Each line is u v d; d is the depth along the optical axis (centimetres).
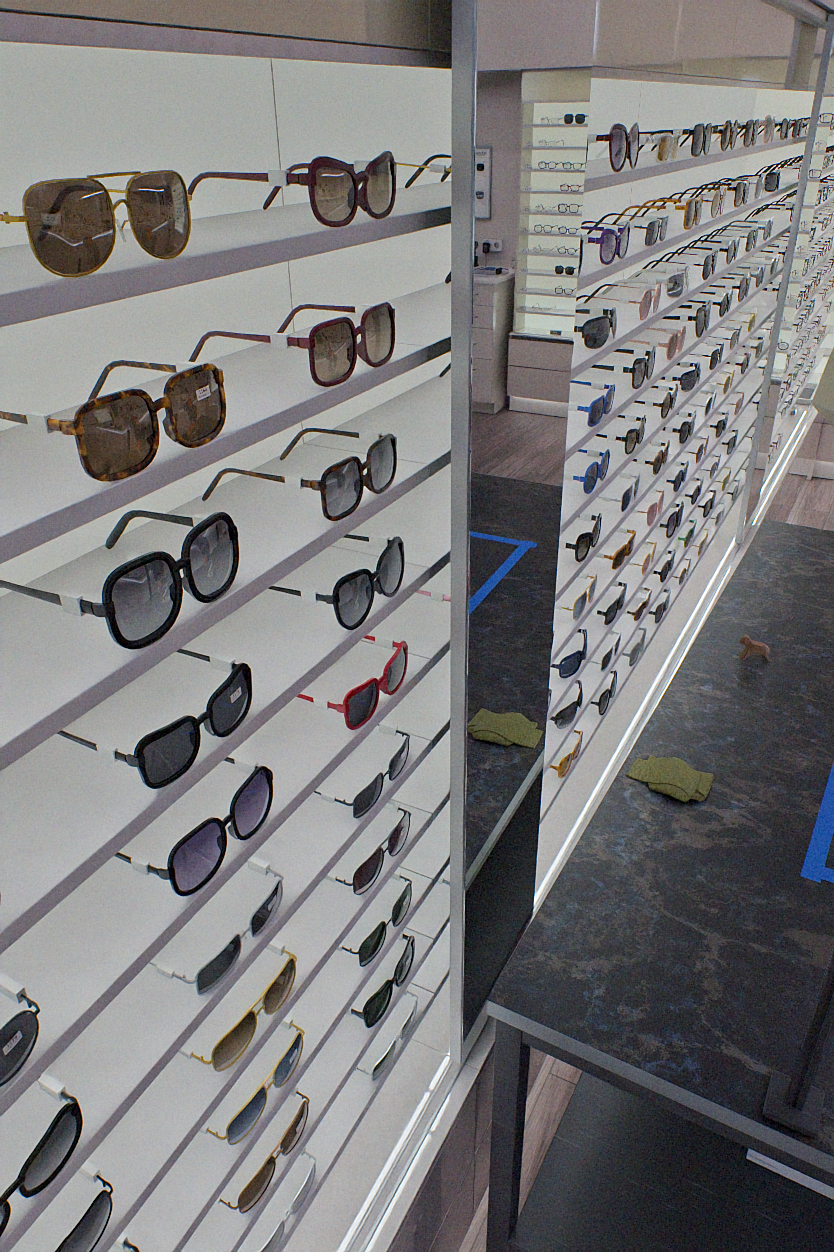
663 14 125.7
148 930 71.5
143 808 66.0
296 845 96.7
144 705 77.6
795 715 174.4
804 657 192.7
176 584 63.5
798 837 145.4
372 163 72.8
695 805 152.4
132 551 76.2
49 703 56.6
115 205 51.4
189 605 67.7
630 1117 166.1
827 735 168.8
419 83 104.7
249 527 80.3
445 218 85.3
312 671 82.7
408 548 104.7
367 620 90.0
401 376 116.7
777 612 210.0
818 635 200.6
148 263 55.0
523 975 122.9
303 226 71.7
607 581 176.1
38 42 44.3
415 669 104.4
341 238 71.3
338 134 93.5
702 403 238.6
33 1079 61.9
